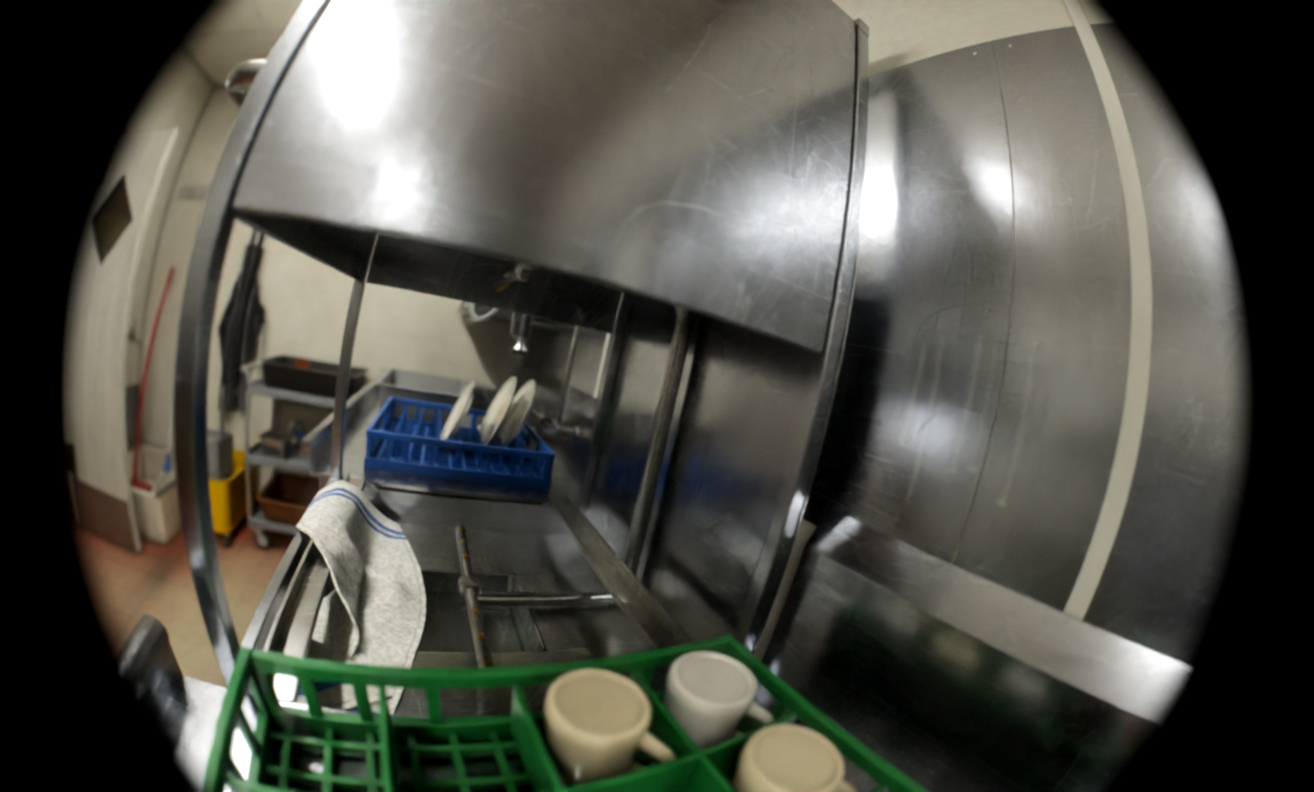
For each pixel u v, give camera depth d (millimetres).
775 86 371
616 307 1009
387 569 654
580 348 1474
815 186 420
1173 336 166
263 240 1454
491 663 463
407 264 764
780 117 381
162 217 1033
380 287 1874
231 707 131
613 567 753
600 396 1031
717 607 590
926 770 269
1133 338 206
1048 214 283
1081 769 129
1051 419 285
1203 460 131
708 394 696
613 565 759
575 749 245
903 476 430
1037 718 197
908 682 332
